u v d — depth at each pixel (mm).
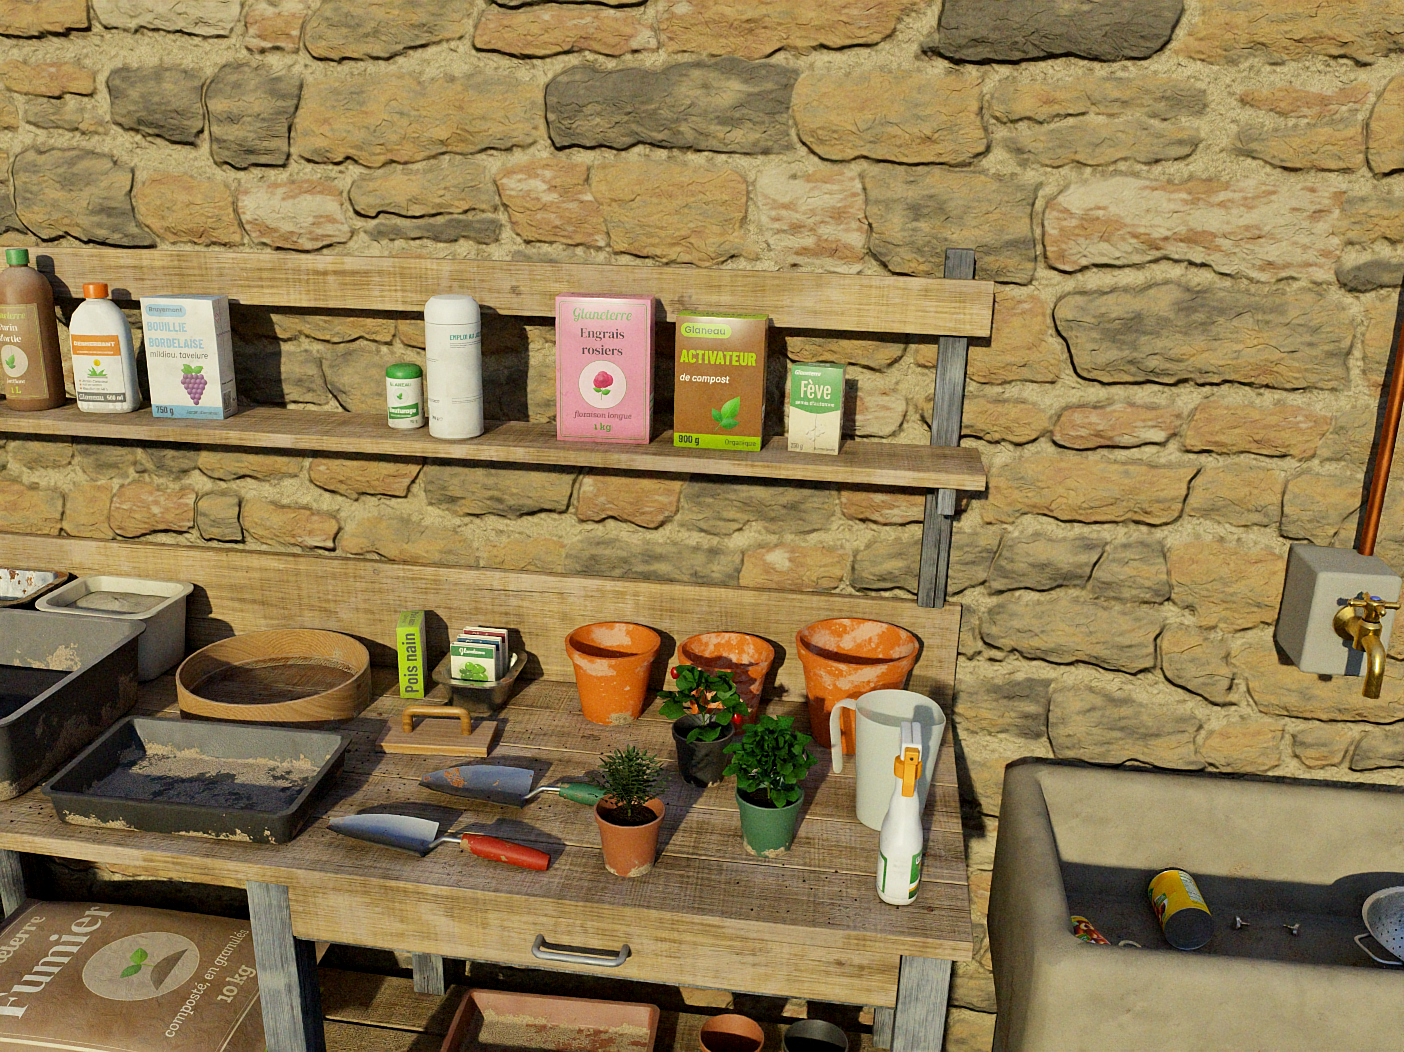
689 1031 2202
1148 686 1989
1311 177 1716
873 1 1724
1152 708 1994
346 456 2052
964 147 1770
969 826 2106
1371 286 1748
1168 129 1728
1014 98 1739
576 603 2032
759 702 2028
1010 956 1752
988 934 2018
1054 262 1800
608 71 1806
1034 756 2051
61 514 2177
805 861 1592
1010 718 2036
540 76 1828
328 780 1711
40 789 1706
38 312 1890
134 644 1922
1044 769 1955
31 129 1970
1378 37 1642
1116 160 1749
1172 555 1910
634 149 1841
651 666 1947
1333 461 1833
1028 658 1997
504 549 2077
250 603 2123
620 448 1781
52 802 1611
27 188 1983
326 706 1883
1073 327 1814
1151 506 1883
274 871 1550
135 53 1910
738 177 1835
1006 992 1763
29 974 2010
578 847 1611
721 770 1767
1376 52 1654
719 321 1732
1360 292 1754
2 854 2333
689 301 1813
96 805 1600
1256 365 1796
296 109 1892
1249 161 1723
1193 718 1993
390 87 1862
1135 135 1734
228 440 1835
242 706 1828
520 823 1662
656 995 2302
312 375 2026
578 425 1807
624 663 1881
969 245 1802
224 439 1836
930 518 1880
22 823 1622
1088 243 1777
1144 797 1924
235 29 1870
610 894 1514
